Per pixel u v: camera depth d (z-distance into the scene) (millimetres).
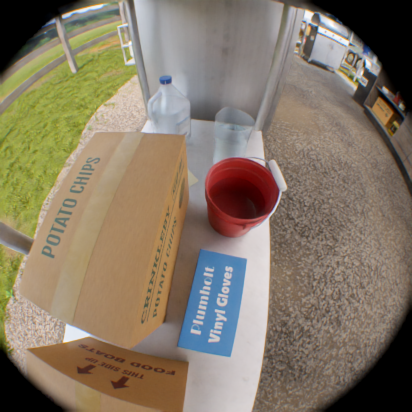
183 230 532
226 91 738
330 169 986
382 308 545
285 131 1156
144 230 256
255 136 745
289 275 687
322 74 2115
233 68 630
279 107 1330
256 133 756
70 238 248
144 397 174
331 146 1105
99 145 351
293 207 848
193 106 843
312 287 655
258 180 475
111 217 266
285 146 1073
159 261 290
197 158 675
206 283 389
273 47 503
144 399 168
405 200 879
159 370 286
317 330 561
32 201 885
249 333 391
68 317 190
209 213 471
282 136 1125
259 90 698
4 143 1295
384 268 651
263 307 422
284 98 1430
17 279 645
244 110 812
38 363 156
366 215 819
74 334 374
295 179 937
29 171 1018
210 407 290
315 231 782
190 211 563
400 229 758
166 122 575
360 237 754
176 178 338
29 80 1402
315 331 560
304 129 1185
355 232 770
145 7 406
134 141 351
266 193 460
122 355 321
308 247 744
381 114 1267
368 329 510
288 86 1601
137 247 243
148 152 334
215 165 440
